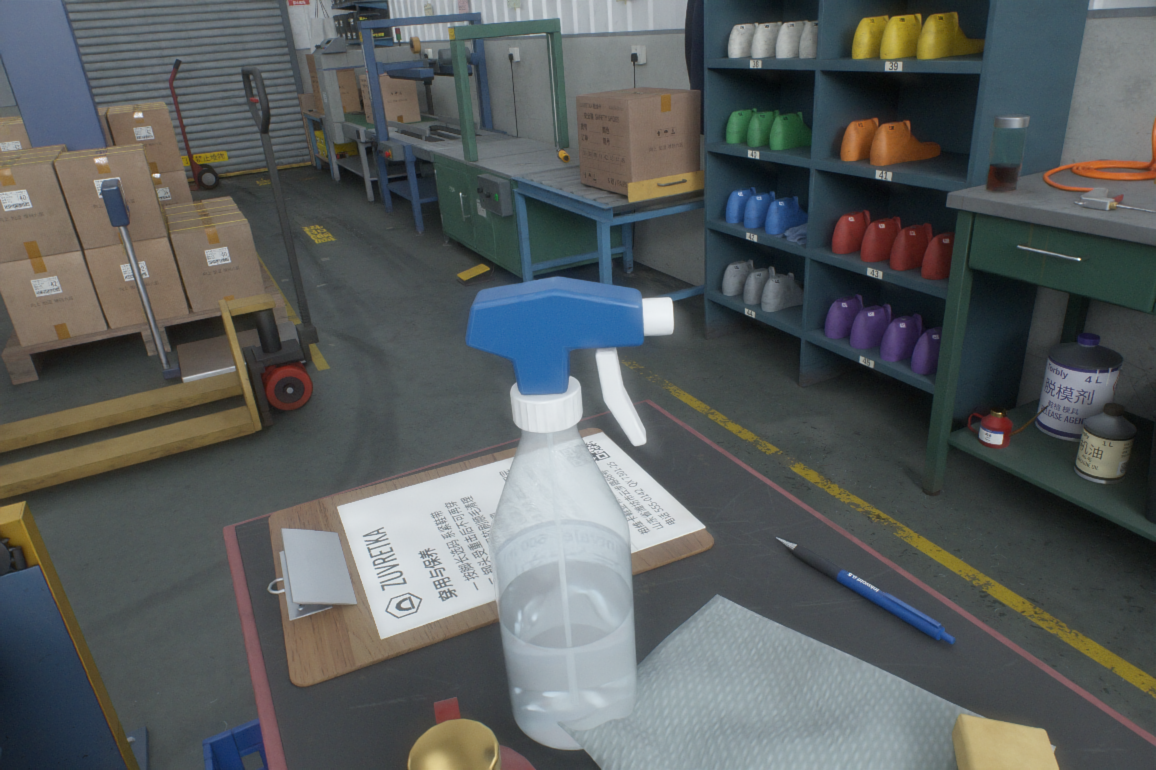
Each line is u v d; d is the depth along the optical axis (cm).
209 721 168.4
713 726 45.3
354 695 50.0
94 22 765.4
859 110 260.6
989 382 245.2
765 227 295.1
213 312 381.0
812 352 289.5
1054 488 192.6
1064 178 197.5
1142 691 158.1
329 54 663.5
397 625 55.1
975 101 242.2
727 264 332.8
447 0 624.5
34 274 347.1
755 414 276.9
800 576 57.3
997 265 187.9
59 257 349.3
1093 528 206.1
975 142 206.8
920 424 262.2
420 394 312.4
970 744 40.5
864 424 264.9
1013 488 225.1
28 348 352.5
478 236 457.9
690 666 49.4
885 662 49.4
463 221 474.6
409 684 50.6
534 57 510.2
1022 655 49.5
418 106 654.6
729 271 322.9
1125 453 189.2
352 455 270.9
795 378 301.1
